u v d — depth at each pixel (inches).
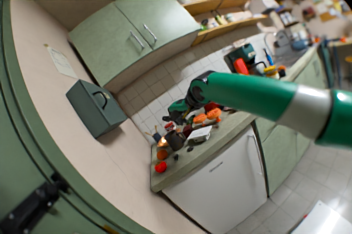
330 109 2.27
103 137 15.53
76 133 10.32
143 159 25.66
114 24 19.16
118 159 15.86
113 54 21.52
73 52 19.47
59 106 9.27
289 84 4.14
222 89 7.67
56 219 3.87
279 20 33.26
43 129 5.85
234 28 31.44
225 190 21.65
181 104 14.65
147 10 19.28
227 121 20.57
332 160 16.07
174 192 19.59
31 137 4.80
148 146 37.79
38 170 4.51
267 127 19.06
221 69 37.79
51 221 3.49
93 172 9.68
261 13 28.52
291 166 25.05
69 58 16.16
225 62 37.26
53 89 9.06
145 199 15.09
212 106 27.65
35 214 2.82
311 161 23.65
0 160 2.05
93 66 21.37
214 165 19.45
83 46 19.28
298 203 19.13
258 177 22.86
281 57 33.92
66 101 10.87
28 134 4.60
